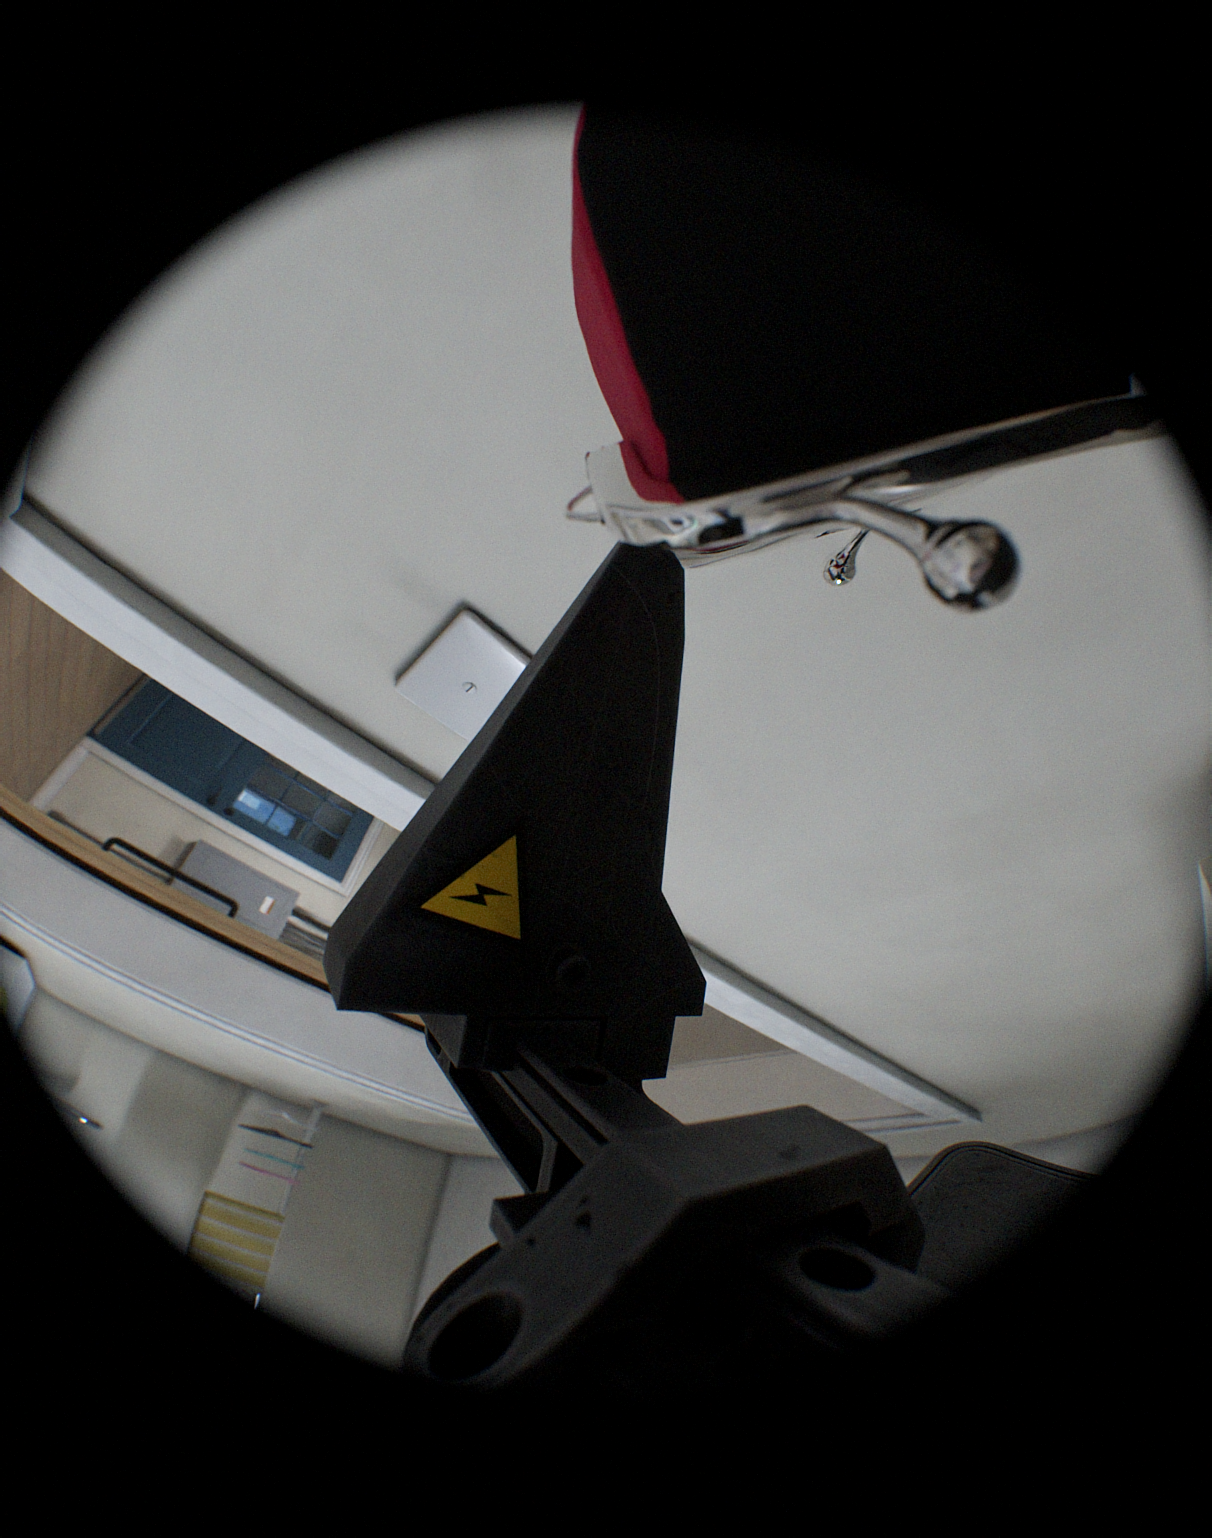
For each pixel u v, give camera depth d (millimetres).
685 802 326
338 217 148
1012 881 337
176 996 952
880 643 233
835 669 246
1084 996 442
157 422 202
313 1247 1624
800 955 442
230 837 3827
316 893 4096
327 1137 1833
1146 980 413
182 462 215
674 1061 1627
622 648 85
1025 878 333
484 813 77
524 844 80
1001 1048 547
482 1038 79
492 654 261
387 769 327
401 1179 1930
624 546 85
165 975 954
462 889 76
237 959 1056
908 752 274
